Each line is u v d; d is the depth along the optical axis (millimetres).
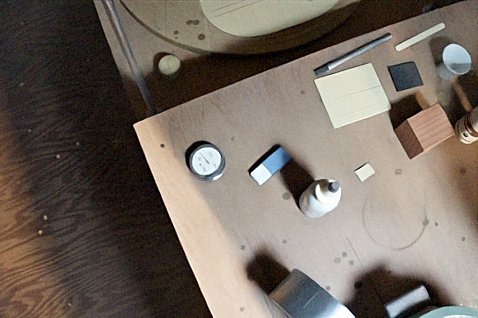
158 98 896
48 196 1565
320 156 693
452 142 705
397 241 667
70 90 1655
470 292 651
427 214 678
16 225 1537
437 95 722
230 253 658
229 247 660
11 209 1549
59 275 1505
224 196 676
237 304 642
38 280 1497
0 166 1583
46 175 1582
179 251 1538
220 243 661
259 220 669
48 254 1520
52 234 1536
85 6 1737
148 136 693
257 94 712
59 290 1493
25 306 1474
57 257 1519
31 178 1577
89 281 1505
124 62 912
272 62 920
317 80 717
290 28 912
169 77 882
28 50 1689
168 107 893
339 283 652
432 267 659
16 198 1559
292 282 557
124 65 910
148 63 913
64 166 1591
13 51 1687
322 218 672
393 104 716
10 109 1633
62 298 1487
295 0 924
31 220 1544
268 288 648
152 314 1488
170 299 1501
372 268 658
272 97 712
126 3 915
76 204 1562
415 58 736
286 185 682
